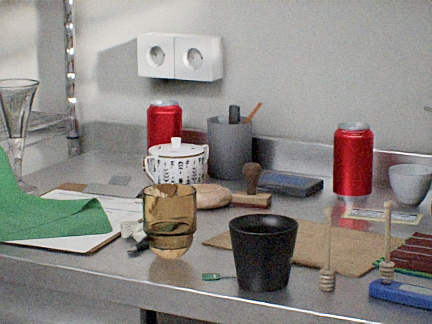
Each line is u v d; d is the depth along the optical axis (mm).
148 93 2073
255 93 1968
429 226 1630
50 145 2211
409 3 1797
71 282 1462
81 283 1454
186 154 1817
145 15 2038
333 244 1538
